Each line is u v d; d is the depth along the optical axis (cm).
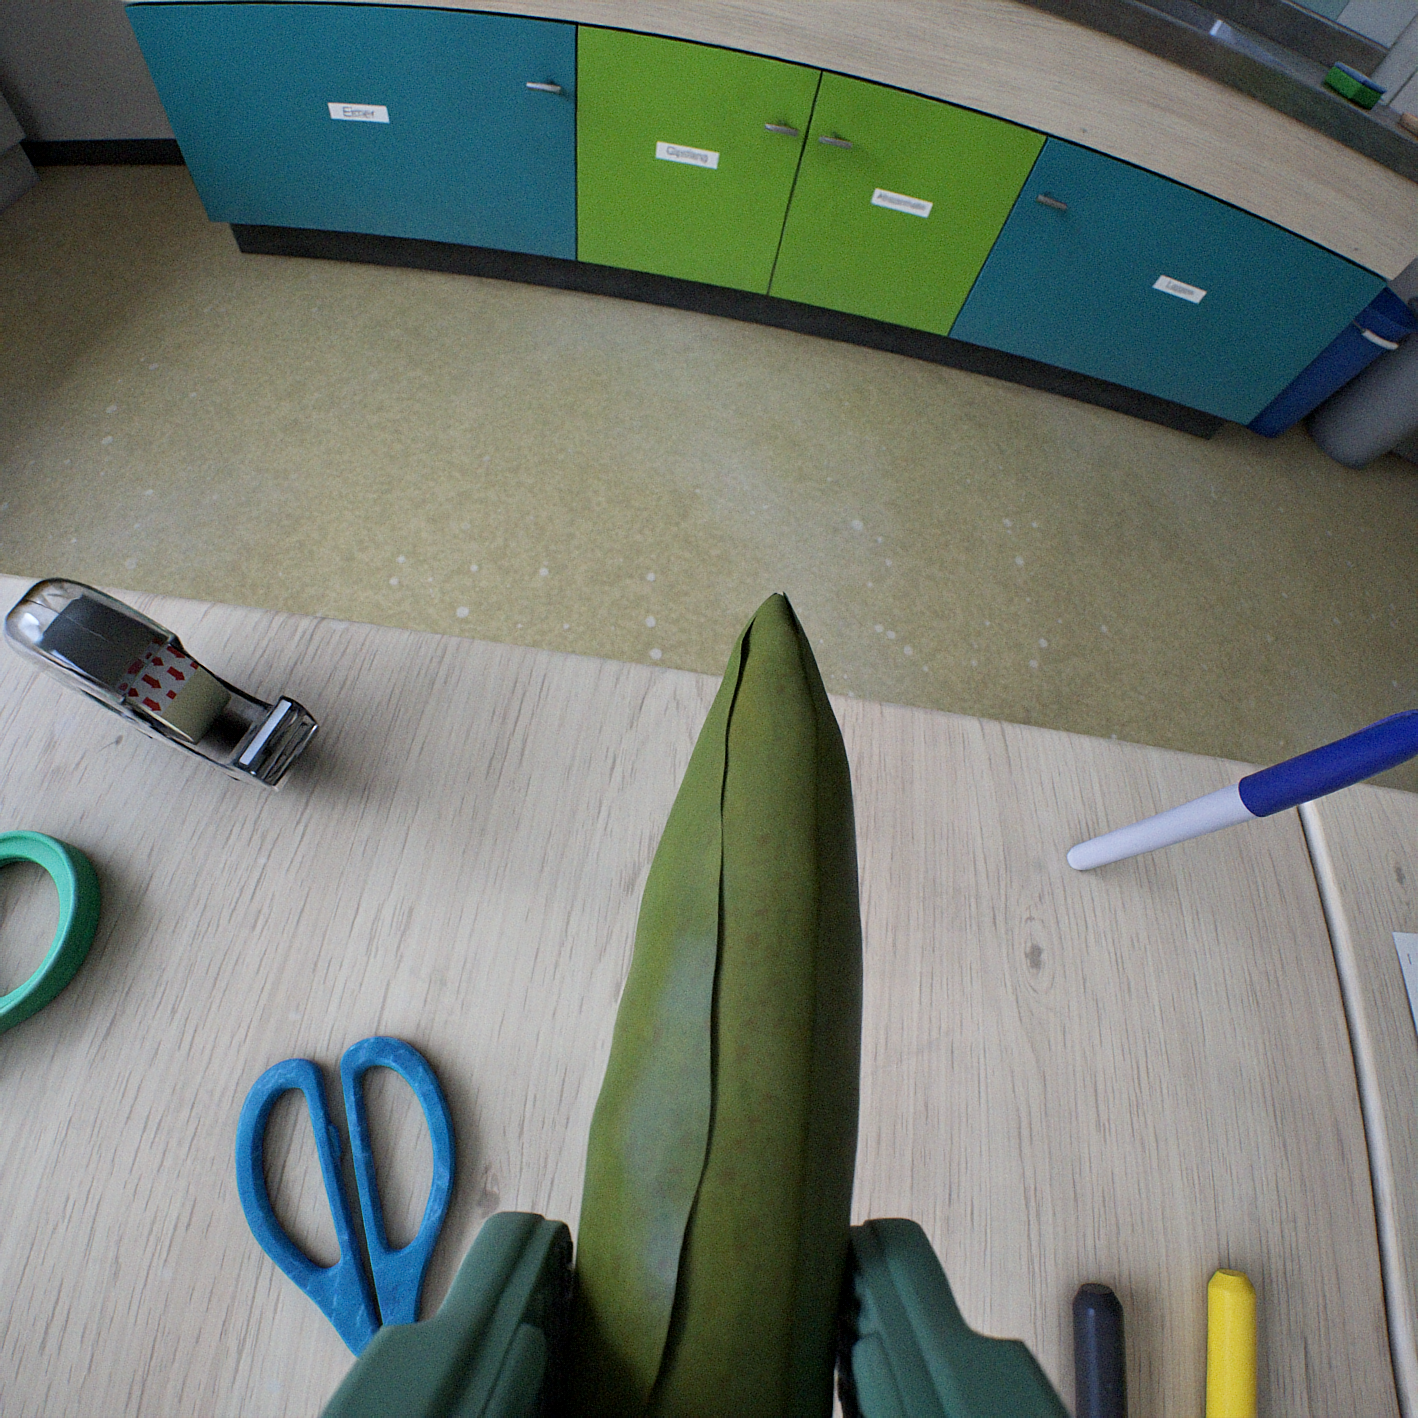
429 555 97.4
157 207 130.8
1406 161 78.1
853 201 104.7
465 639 25.1
